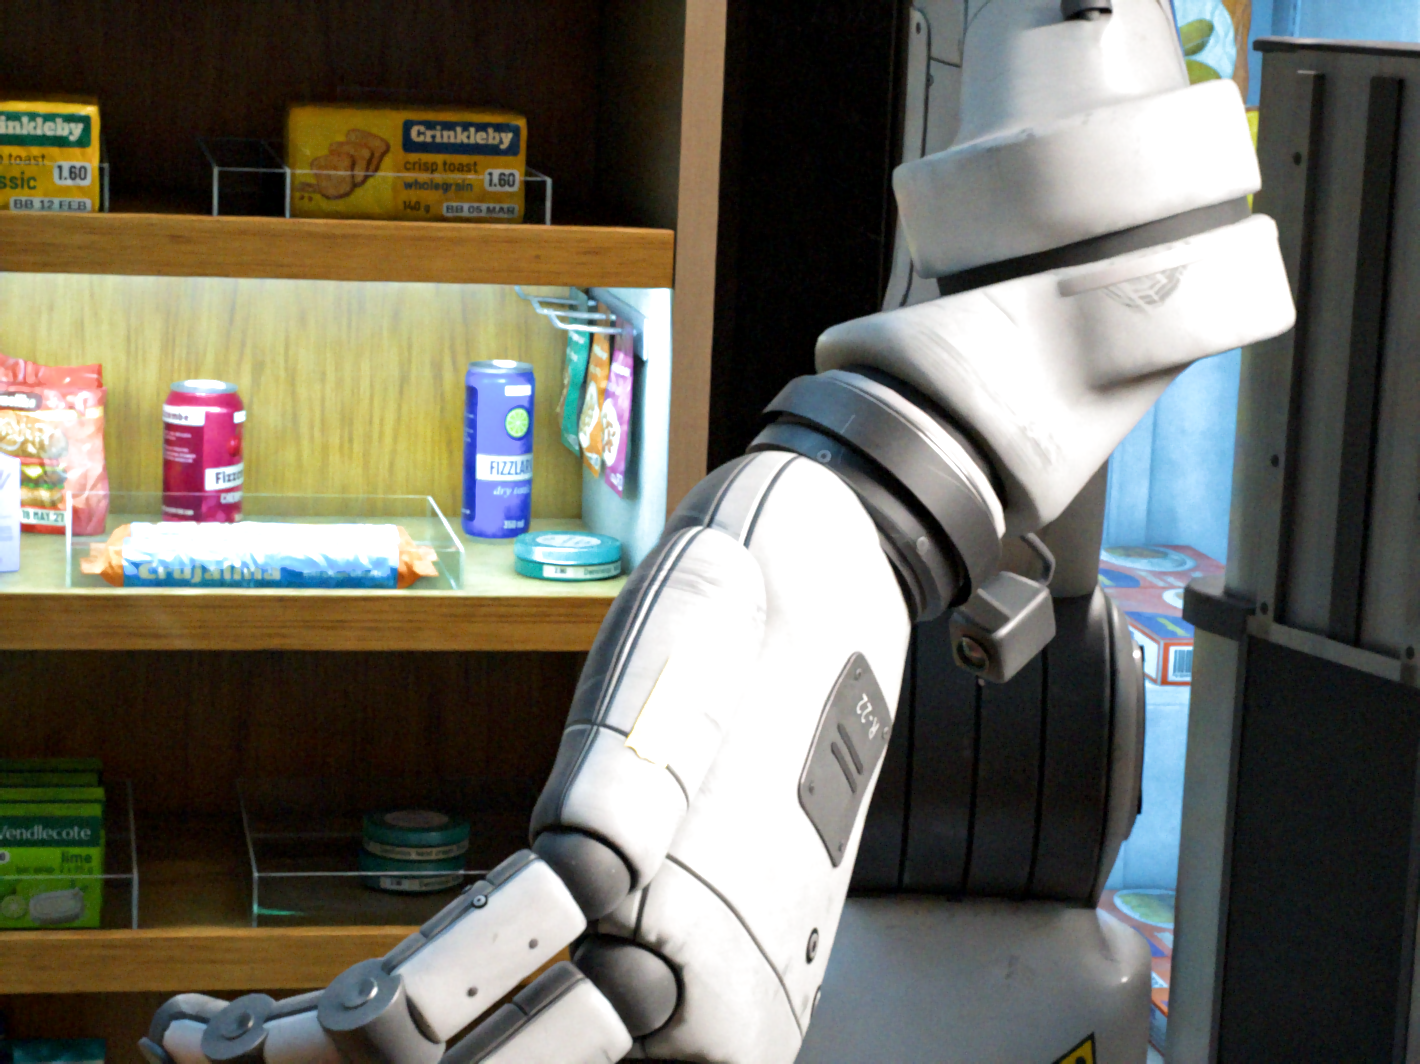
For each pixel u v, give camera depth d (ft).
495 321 9.241
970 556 2.494
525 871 2.208
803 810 2.377
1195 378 10.091
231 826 9.183
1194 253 2.518
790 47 9.280
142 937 8.016
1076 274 2.513
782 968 2.357
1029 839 3.828
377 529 8.348
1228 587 4.478
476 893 2.209
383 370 9.205
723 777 2.311
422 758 9.426
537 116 9.161
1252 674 4.399
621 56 8.781
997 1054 3.862
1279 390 4.323
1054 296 2.516
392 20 9.037
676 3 7.991
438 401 9.250
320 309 9.140
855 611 2.424
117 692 9.222
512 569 8.581
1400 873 4.157
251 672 9.285
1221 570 9.708
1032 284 2.517
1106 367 2.516
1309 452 4.306
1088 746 3.792
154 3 8.905
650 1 8.349
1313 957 4.315
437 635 8.024
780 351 9.374
